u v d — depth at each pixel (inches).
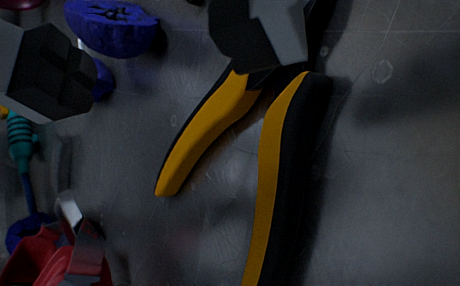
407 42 3.59
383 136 3.79
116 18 7.55
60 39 3.53
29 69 3.28
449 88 3.29
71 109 3.54
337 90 4.25
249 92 5.11
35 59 3.31
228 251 5.92
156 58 8.02
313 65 4.53
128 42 7.14
